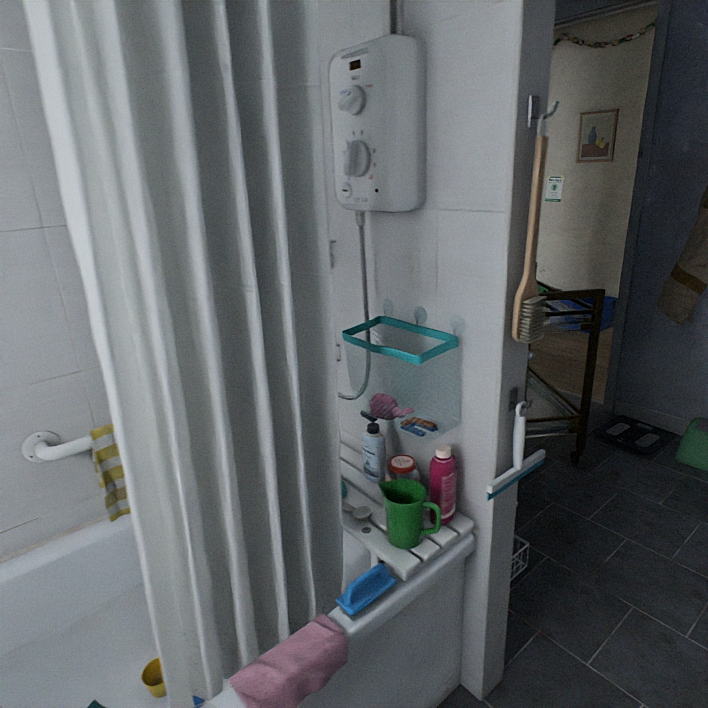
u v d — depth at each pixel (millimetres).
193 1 685
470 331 1059
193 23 697
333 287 1396
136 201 645
